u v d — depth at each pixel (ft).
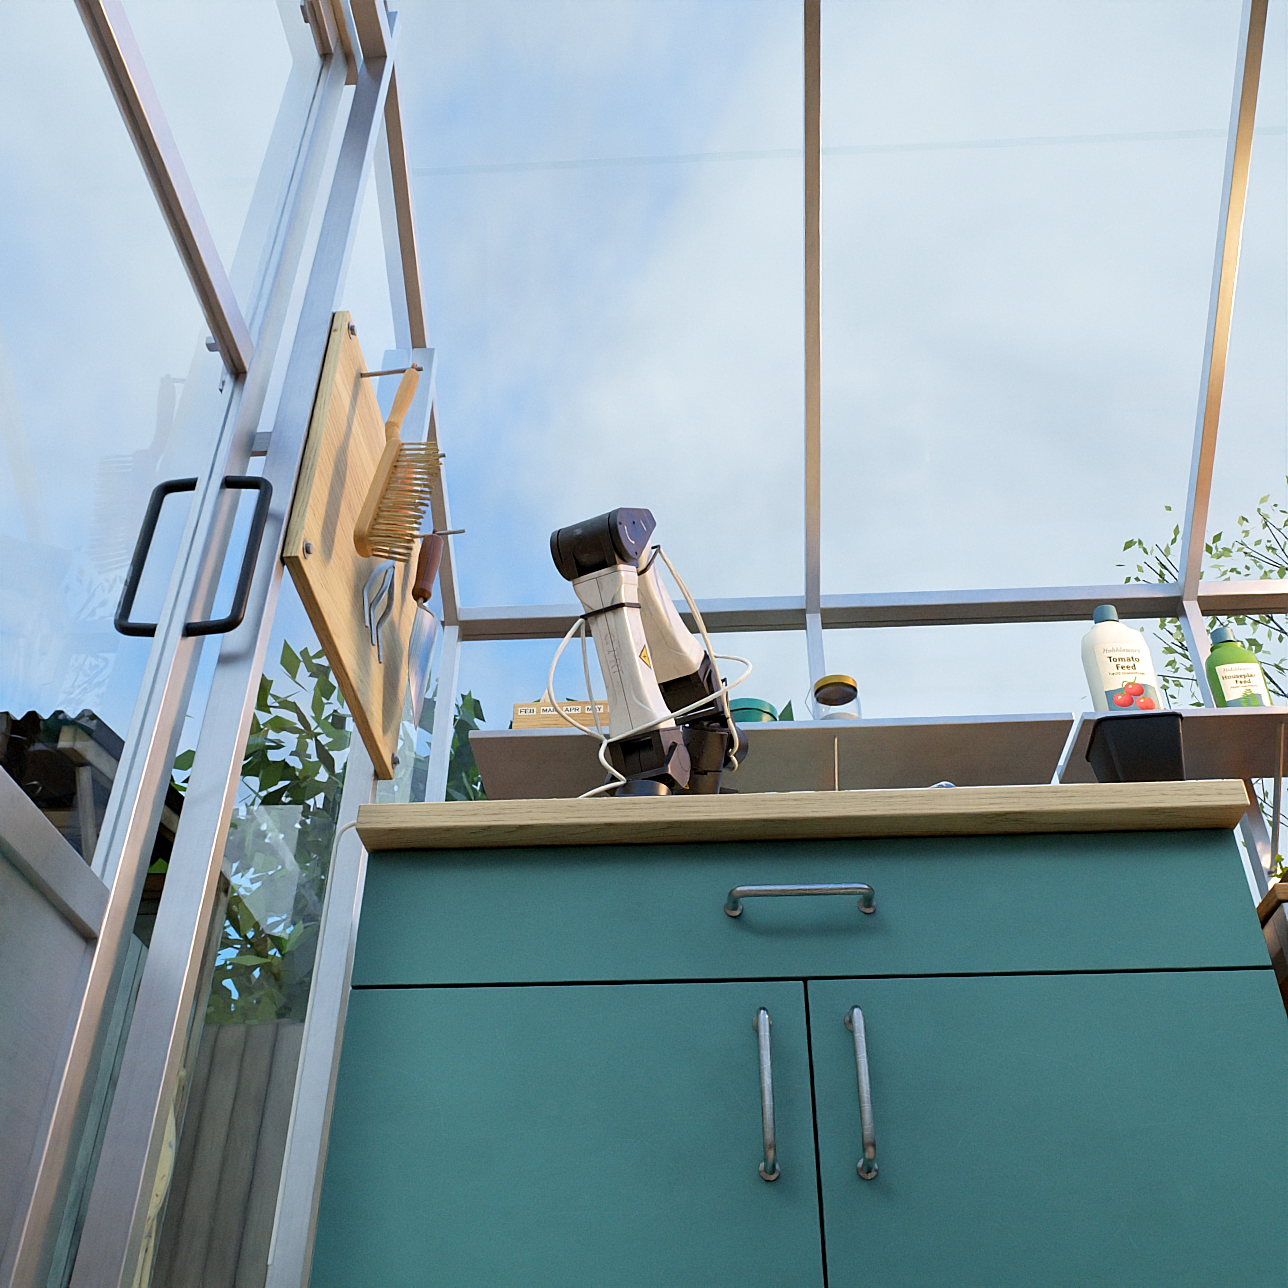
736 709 6.357
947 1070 3.793
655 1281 3.510
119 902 3.358
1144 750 4.356
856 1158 3.665
